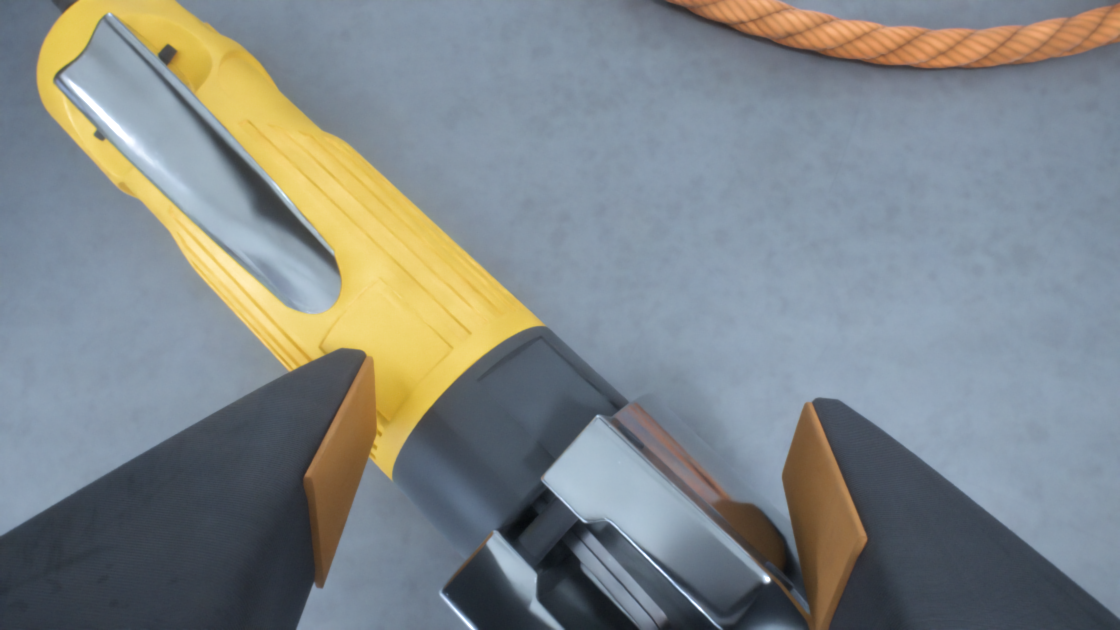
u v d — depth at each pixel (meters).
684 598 0.135
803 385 0.178
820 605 0.108
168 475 0.095
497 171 0.192
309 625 0.172
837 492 0.107
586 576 0.141
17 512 0.180
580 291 0.185
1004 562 0.094
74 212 0.195
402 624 0.172
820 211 0.187
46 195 0.196
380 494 0.178
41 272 0.192
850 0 0.197
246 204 0.142
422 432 0.131
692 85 0.195
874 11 0.197
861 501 0.104
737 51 0.196
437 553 0.174
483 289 0.143
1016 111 0.190
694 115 0.193
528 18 0.200
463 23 0.201
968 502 0.104
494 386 0.132
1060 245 0.182
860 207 0.186
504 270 0.187
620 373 0.181
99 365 0.187
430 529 0.176
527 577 0.115
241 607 0.083
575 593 0.129
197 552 0.085
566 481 0.115
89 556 0.083
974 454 0.174
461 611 0.116
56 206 0.195
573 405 0.134
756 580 0.107
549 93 0.196
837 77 0.193
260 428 0.105
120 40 0.154
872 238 0.185
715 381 0.179
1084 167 0.186
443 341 0.134
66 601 0.078
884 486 0.105
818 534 0.112
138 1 0.163
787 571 0.120
